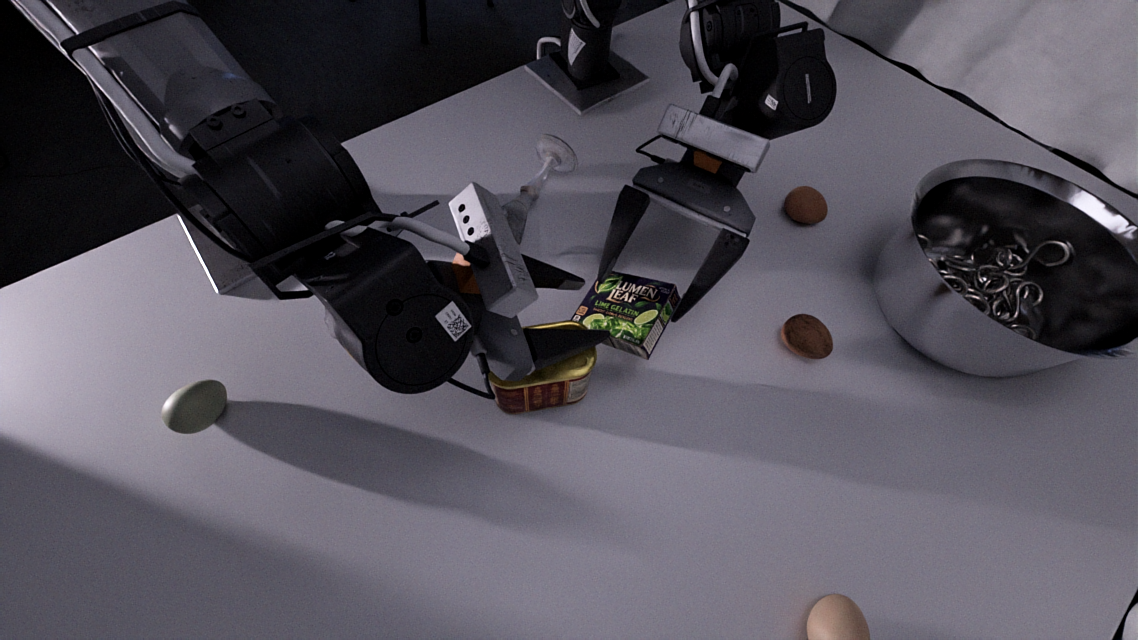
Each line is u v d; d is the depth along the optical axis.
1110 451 0.483
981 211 0.551
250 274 0.544
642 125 0.714
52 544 0.408
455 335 0.248
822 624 0.368
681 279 0.573
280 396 0.481
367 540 0.418
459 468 0.452
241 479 0.440
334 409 0.477
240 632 0.381
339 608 0.392
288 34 2.060
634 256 0.588
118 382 0.483
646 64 0.793
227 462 0.447
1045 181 0.508
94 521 0.418
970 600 0.411
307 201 0.236
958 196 0.540
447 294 0.239
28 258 1.428
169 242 0.573
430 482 0.445
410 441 0.463
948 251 0.593
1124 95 0.639
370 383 0.492
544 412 0.483
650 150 0.686
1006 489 0.460
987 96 0.756
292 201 0.232
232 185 0.218
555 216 0.616
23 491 0.428
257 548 0.412
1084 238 0.501
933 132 0.730
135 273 0.549
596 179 0.653
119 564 0.402
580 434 0.473
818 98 0.380
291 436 0.461
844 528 0.437
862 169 0.682
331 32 2.079
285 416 0.471
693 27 0.418
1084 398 0.512
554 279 0.421
